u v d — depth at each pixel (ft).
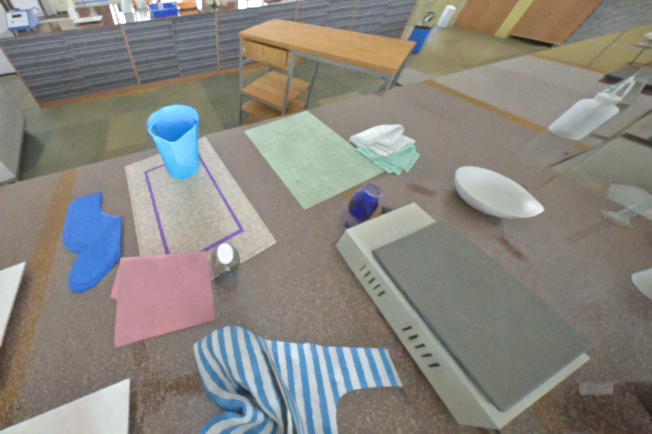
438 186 2.131
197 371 1.269
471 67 9.963
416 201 2.021
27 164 6.571
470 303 1.145
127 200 2.183
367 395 1.172
